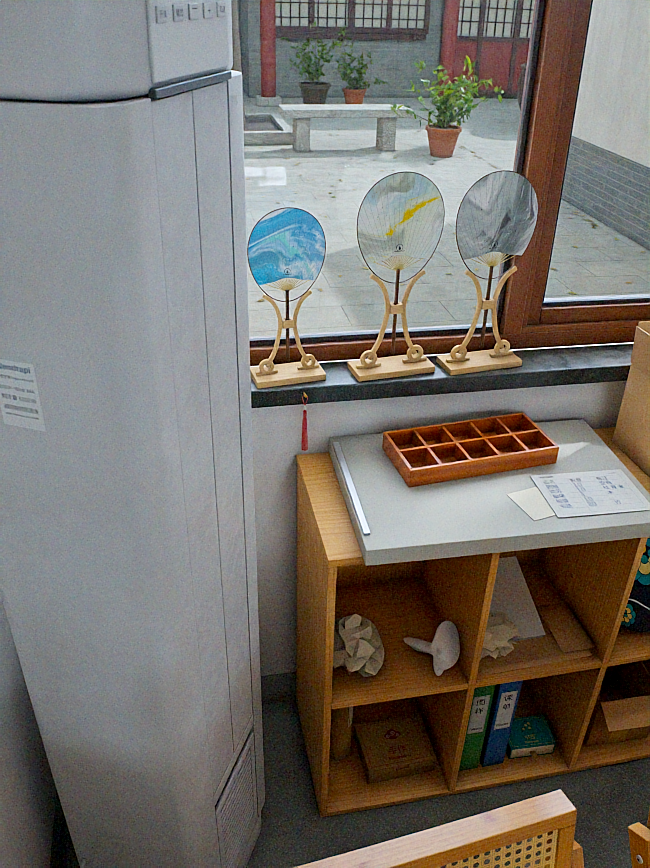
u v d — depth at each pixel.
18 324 0.857
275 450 1.654
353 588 1.877
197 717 1.205
